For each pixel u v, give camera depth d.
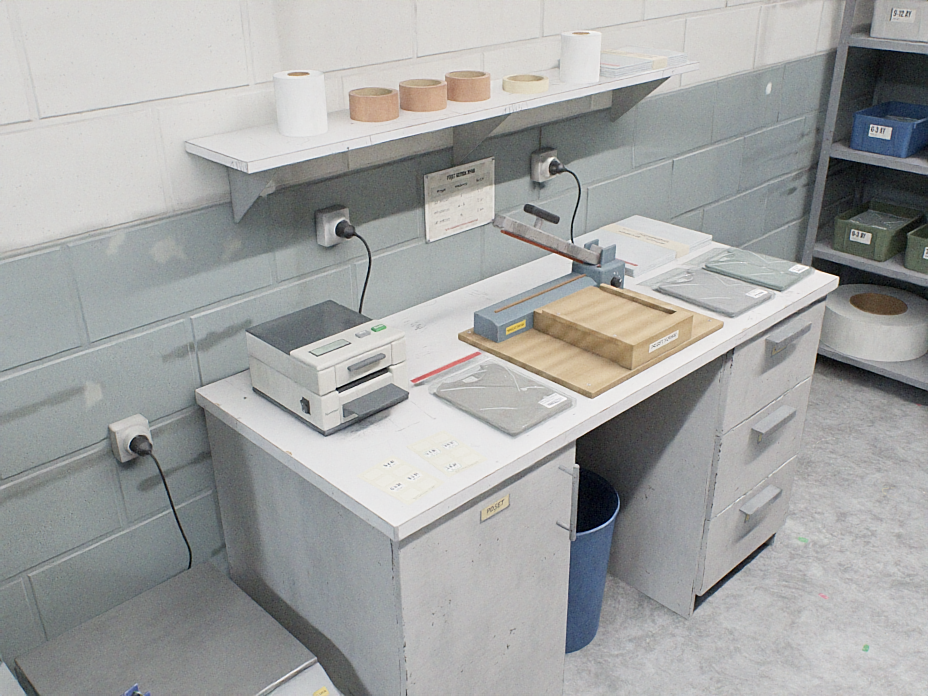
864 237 3.367
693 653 2.341
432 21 1.970
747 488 2.389
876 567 2.627
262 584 1.941
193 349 1.825
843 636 2.389
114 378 1.723
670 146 2.742
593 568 2.224
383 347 1.694
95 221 1.600
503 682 1.845
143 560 1.902
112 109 1.561
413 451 1.624
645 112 2.601
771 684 2.249
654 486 2.379
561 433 1.675
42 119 1.488
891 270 3.296
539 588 1.824
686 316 1.945
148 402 1.789
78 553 1.791
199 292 1.790
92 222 1.597
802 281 2.297
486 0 2.056
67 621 1.823
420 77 1.998
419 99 1.841
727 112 2.899
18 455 1.641
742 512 2.418
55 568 1.766
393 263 2.119
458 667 1.713
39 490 1.691
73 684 1.603
